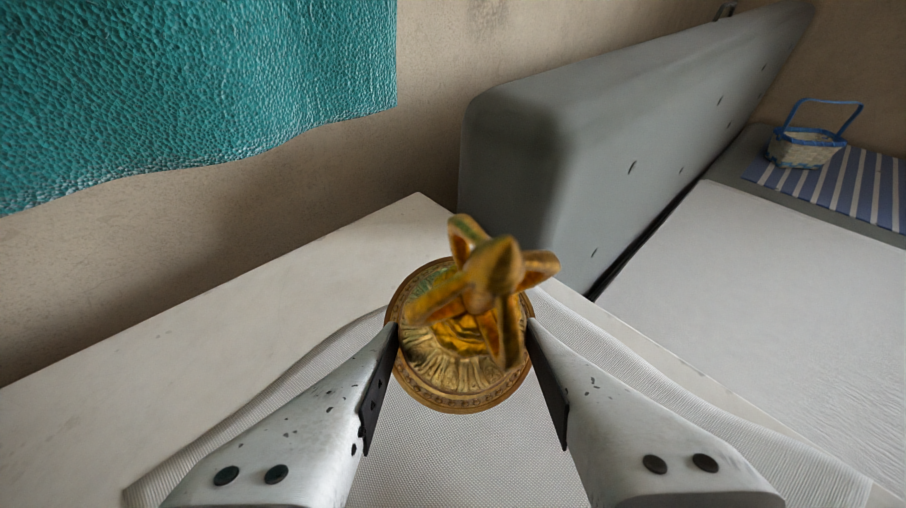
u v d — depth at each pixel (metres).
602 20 0.824
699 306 0.746
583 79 0.418
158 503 0.200
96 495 0.202
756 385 0.613
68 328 0.369
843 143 1.154
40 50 0.129
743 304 0.756
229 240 0.446
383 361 0.116
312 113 0.218
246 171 0.417
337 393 0.096
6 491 0.202
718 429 0.246
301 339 0.286
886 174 1.266
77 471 0.211
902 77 1.307
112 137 0.155
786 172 1.241
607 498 0.067
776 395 0.601
